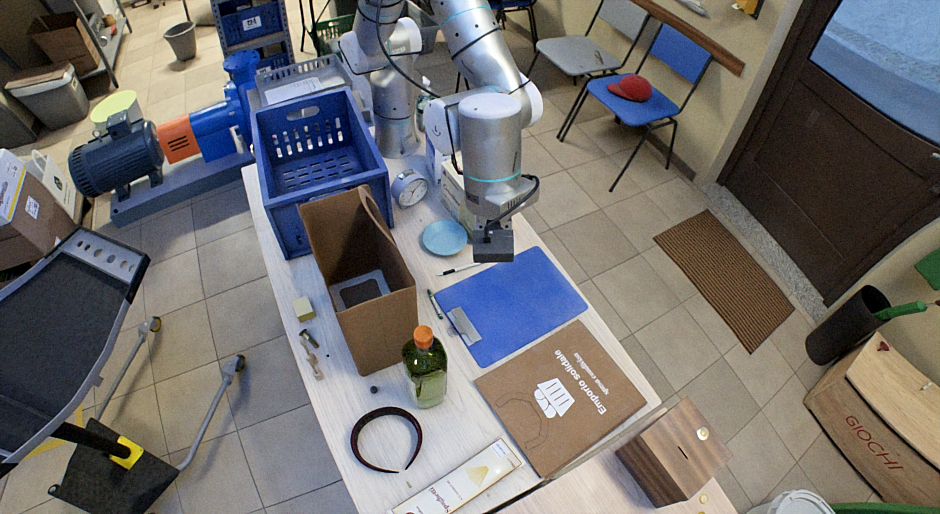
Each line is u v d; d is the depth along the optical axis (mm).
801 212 2088
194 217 2172
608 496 822
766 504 1308
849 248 1845
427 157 1329
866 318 1488
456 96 756
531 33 3227
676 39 2208
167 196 2153
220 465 1434
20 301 1005
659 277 2120
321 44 2987
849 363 1506
